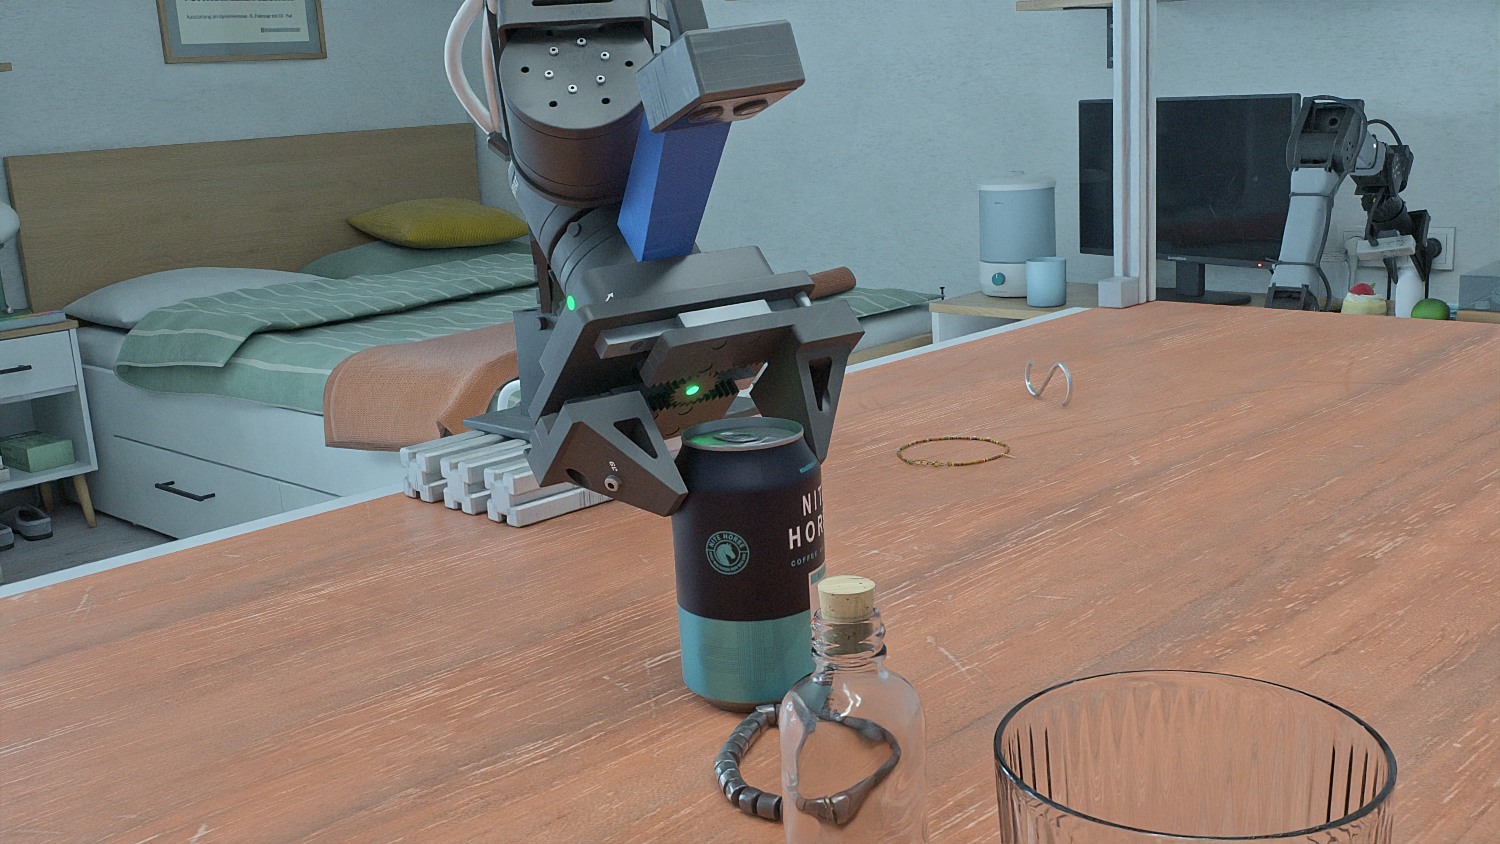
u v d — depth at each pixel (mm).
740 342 565
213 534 854
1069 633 622
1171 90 3171
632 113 540
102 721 590
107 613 719
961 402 1064
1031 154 3439
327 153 4461
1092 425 974
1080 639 615
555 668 617
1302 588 658
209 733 573
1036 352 1232
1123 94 1408
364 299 3484
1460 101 2781
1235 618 628
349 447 2837
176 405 3420
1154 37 1400
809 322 577
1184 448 904
